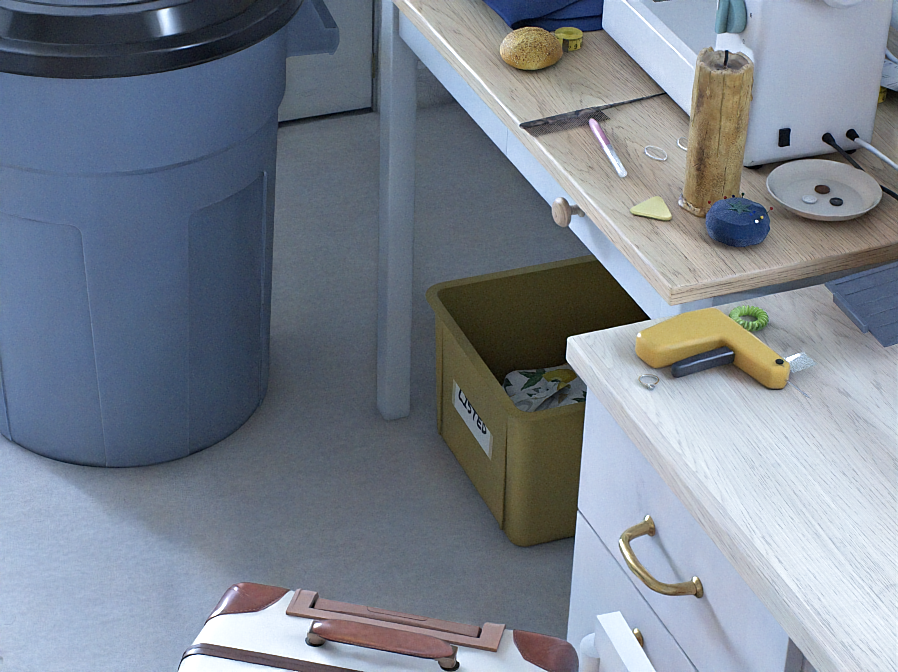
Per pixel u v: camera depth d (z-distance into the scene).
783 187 2.292
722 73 2.155
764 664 1.842
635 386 1.995
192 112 2.767
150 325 2.939
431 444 3.153
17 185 2.810
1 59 2.658
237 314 3.045
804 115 2.302
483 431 2.967
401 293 3.081
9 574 2.877
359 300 3.480
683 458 1.902
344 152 3.901
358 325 3.417
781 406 1.974
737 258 2.176
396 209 2.999
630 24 2.526
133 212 2.825
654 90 2.490
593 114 2.429
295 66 3.922
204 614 2.820
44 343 2.965
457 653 1.971
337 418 3.201
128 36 2.678
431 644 1.942
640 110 2.446
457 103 4.078
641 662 1.471
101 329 2.928
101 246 2.847
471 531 2.983
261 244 3.049
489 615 2.835
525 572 2.912
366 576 2.895
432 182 3.817
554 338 3.193
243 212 2.958
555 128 2.403
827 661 1.690
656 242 2.198
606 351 2.043
